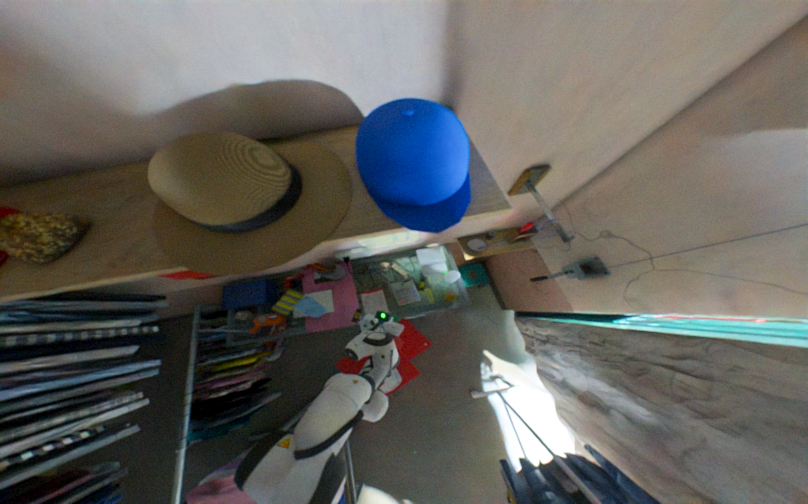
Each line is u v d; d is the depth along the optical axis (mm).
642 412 762
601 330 807
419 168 228
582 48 309
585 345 926
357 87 308
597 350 870
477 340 1825
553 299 1126
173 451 1658
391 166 231
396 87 318
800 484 441
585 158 591
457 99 353
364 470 1536
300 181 297
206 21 220
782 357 400
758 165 395
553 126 451
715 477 569
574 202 813
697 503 662
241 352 1404
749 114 388
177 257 277
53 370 665
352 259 1174
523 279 1369
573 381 1114
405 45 269
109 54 232
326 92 308
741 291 464
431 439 1580
